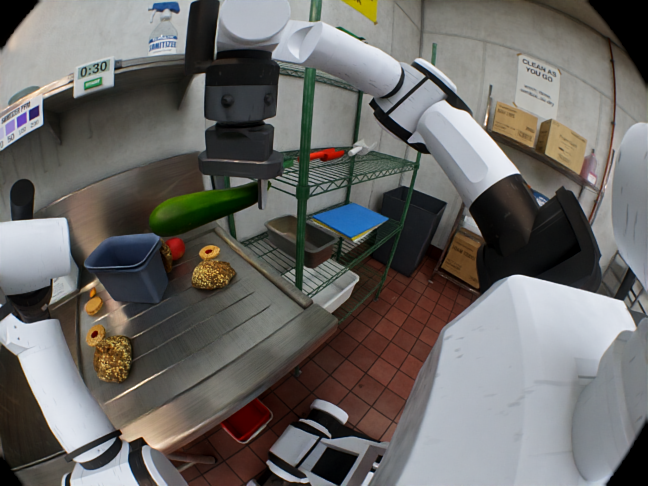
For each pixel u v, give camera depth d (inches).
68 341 14.08
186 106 20.99
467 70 44.65
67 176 12.73
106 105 12.87
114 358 10.31
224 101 6.91
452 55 44.83
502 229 6.72
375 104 11.22
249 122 8.36
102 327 12.79
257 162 9.74
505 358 2.62
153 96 16.94
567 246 3.96
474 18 28.61
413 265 72.72
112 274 13.73
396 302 66.16
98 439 2.61
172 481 3.30
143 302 16.45
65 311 13.60
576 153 23.21
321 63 7.56
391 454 3.97
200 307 17.54
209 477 22.36
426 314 62.02
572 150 23.97
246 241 40.78
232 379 12.21
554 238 4.48
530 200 5.79
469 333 3.98
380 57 7.54
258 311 18.00
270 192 39.67
